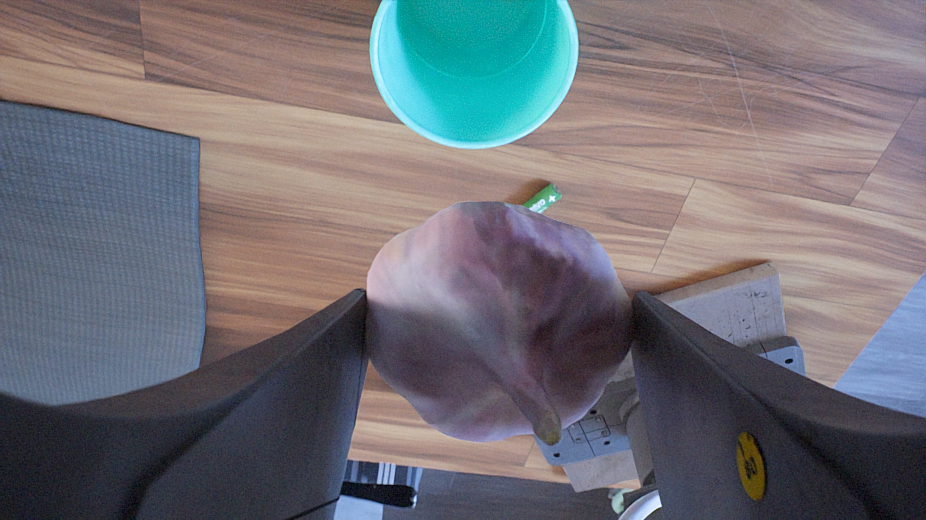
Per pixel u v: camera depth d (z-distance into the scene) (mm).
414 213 390
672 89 345
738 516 86
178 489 66
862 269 421
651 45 330
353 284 423
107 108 347
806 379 87
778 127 359
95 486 54
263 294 427
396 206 387
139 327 441
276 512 94
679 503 112
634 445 438
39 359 460
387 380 133
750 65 337
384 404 495
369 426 511
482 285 120
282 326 445
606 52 332
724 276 419
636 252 410
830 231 402
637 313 140
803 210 392
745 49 332
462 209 130
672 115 354
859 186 382
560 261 125
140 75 336
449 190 381
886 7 319
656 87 344
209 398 77
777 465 74
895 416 70
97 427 54
